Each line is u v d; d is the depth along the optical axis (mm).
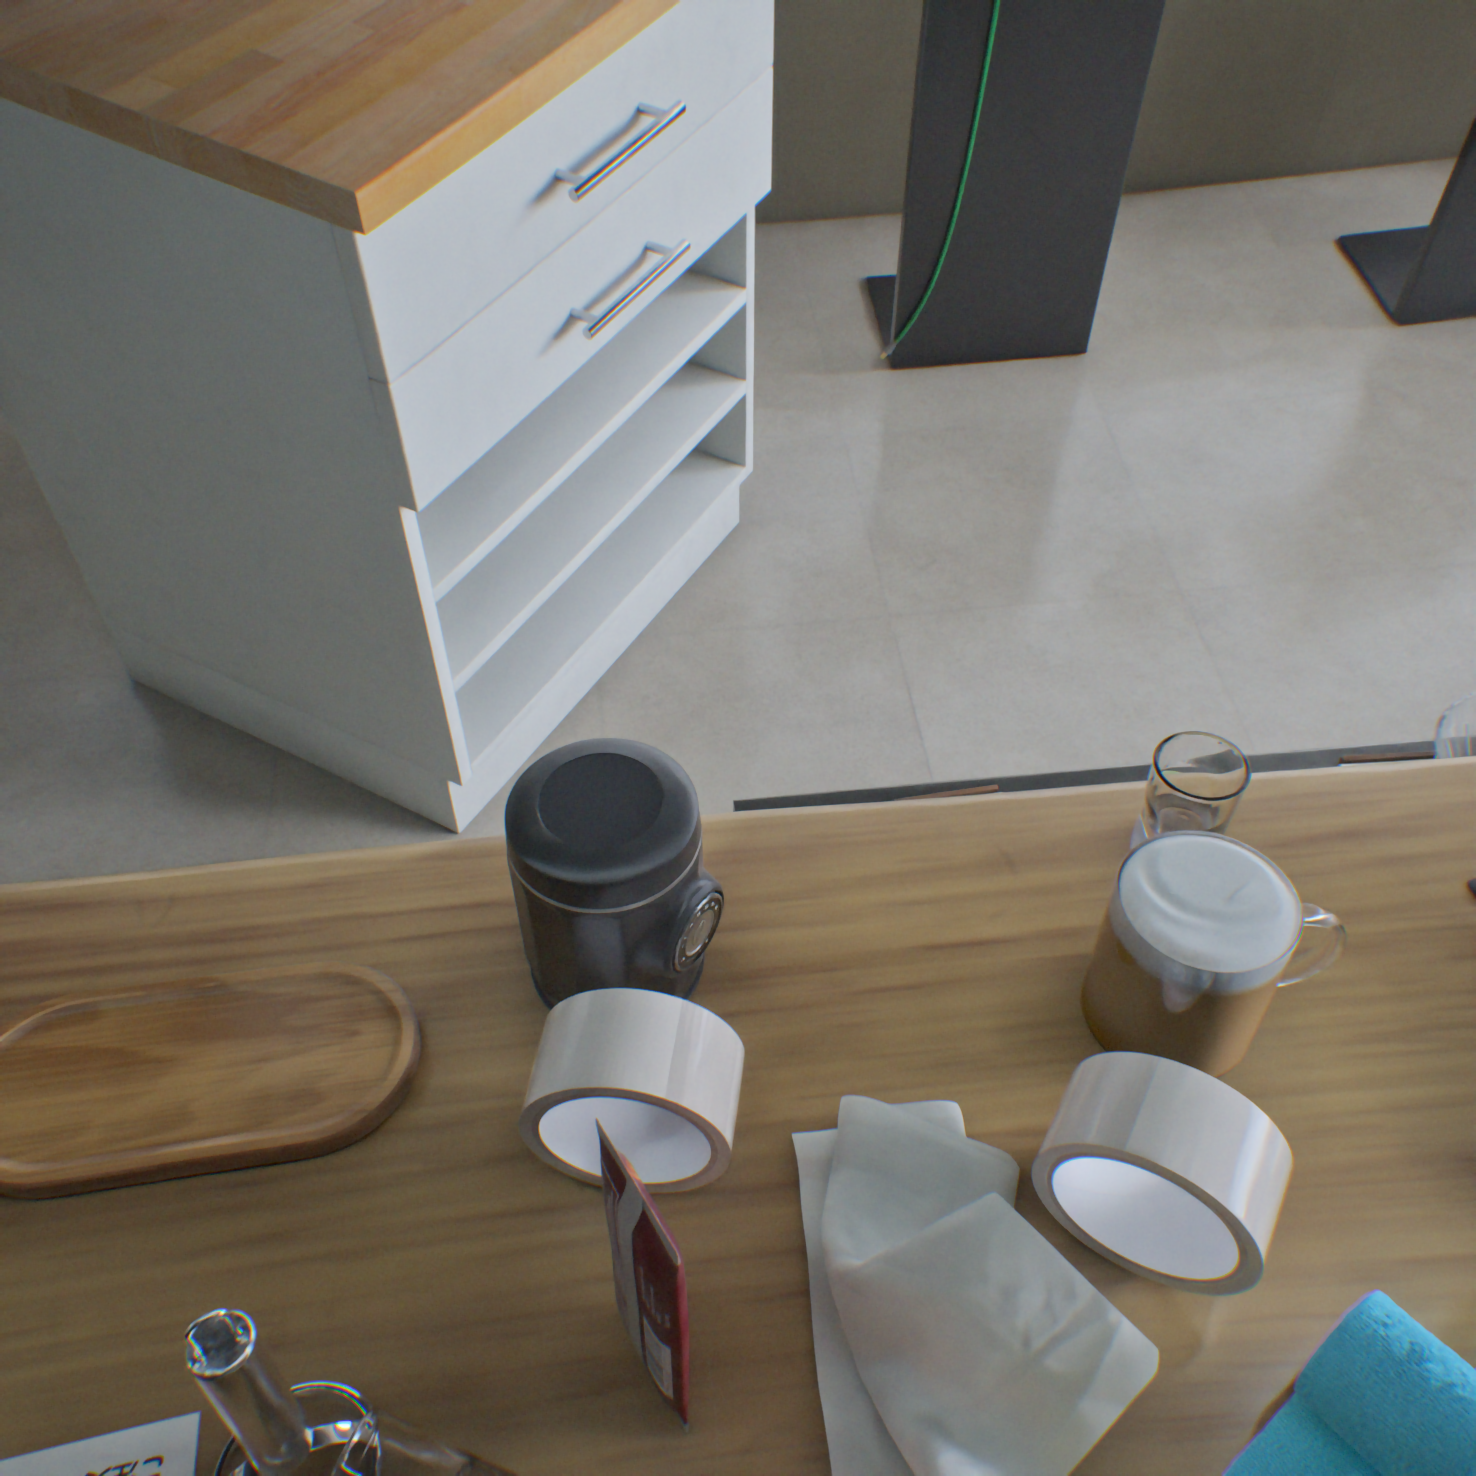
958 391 2710
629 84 1648
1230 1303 663
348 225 1354
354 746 2024
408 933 787
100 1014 743
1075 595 2355
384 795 2078
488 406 1630
